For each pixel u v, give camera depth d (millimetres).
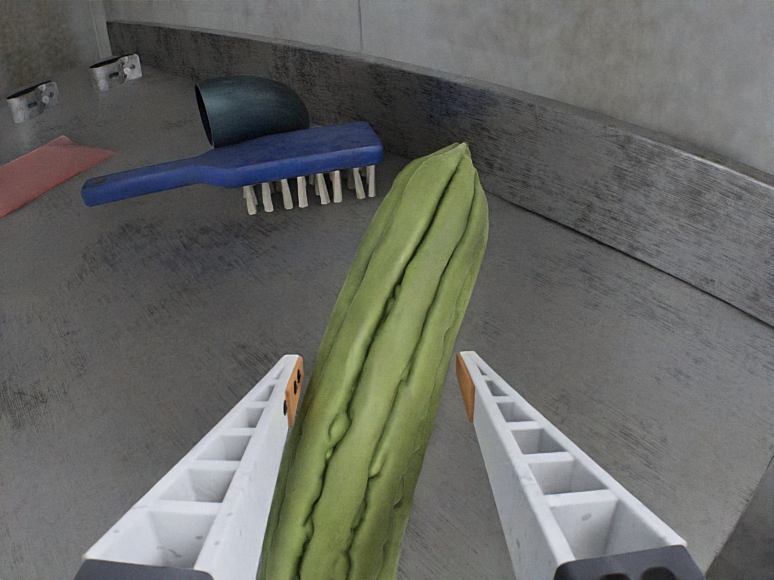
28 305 323
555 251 349
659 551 64
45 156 546
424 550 193
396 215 143
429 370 135
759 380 249
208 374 270
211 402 255
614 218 339
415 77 418
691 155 280
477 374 132
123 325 304
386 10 446
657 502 201
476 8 377
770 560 368
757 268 275
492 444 106
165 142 547
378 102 466
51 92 751
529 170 376
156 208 422
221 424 104
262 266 347
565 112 333
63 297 329
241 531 78
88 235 394
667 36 282
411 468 135
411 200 144
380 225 147
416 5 419
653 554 63
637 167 310
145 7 868
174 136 560
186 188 449
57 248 381
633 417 238
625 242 340
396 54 463
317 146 398
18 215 436
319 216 396
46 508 203
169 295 326
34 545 187
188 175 385
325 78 508
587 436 231
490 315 300
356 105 491
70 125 645
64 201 449
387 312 136
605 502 77
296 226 386
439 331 138
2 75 1077
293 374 134
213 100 379
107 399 256
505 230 372
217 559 65
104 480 217
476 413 124
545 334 286
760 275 275
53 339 295
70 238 392
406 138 460
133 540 70
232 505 77
